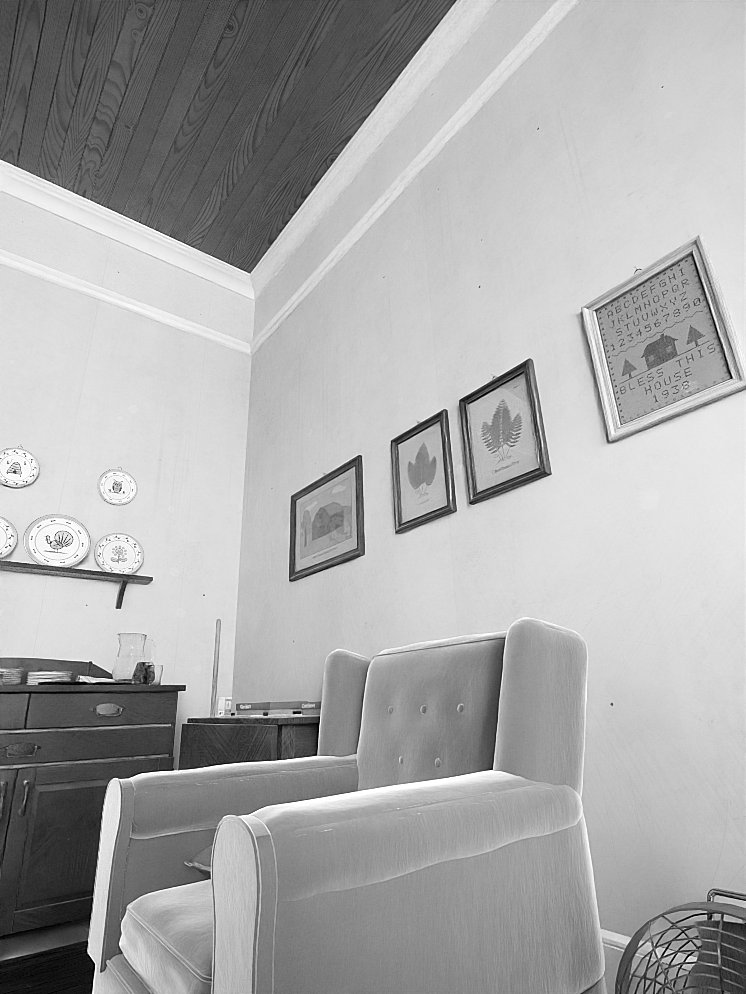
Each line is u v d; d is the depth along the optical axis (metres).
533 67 1.875
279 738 1.614
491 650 1.265
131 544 2.679
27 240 2.825
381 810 0.802
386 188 2.535
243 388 3.393
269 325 3.295
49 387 2.674
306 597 2.381
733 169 1.245
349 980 0.680
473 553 1.657
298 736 1.648
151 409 2.973
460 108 2.123
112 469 2.723
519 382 1.636
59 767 1.860
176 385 3.112
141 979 0.906
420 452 1.943
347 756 1.504
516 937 0.859
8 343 2.616
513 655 1.108
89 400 2.778
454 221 2.064
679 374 1.250
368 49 2.370
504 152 1.910
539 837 0.960
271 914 0.652
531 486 1.533
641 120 1.475
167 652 2.644
